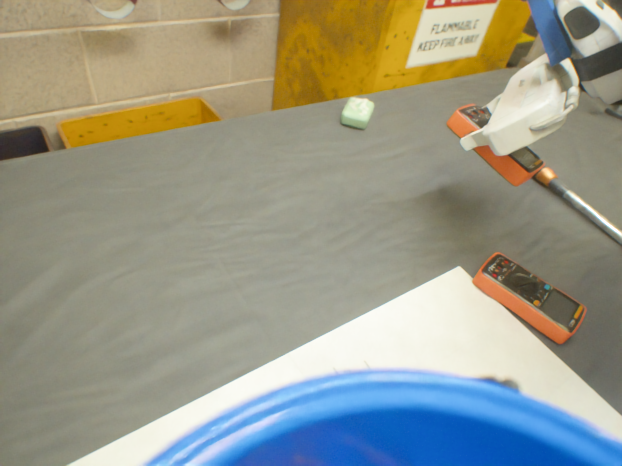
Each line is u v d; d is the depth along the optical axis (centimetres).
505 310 53.0
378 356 45.7
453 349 47.7
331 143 76.9
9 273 47.2
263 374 42.5
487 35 115.4
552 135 91.6
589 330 52.5
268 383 41.8
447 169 75.7
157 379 40.7
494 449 16.2
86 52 101.6
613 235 66.4
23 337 41.9
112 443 36.0
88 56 102.4
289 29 122.2
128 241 53.0
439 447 17.2
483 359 47.3
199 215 58.3
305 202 63.4
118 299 46.6
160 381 40.5
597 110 105.4
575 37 41.3
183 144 70.3
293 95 132.0
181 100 120.9
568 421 14.9
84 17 96.6
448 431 16.1
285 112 83.1
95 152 65.5
